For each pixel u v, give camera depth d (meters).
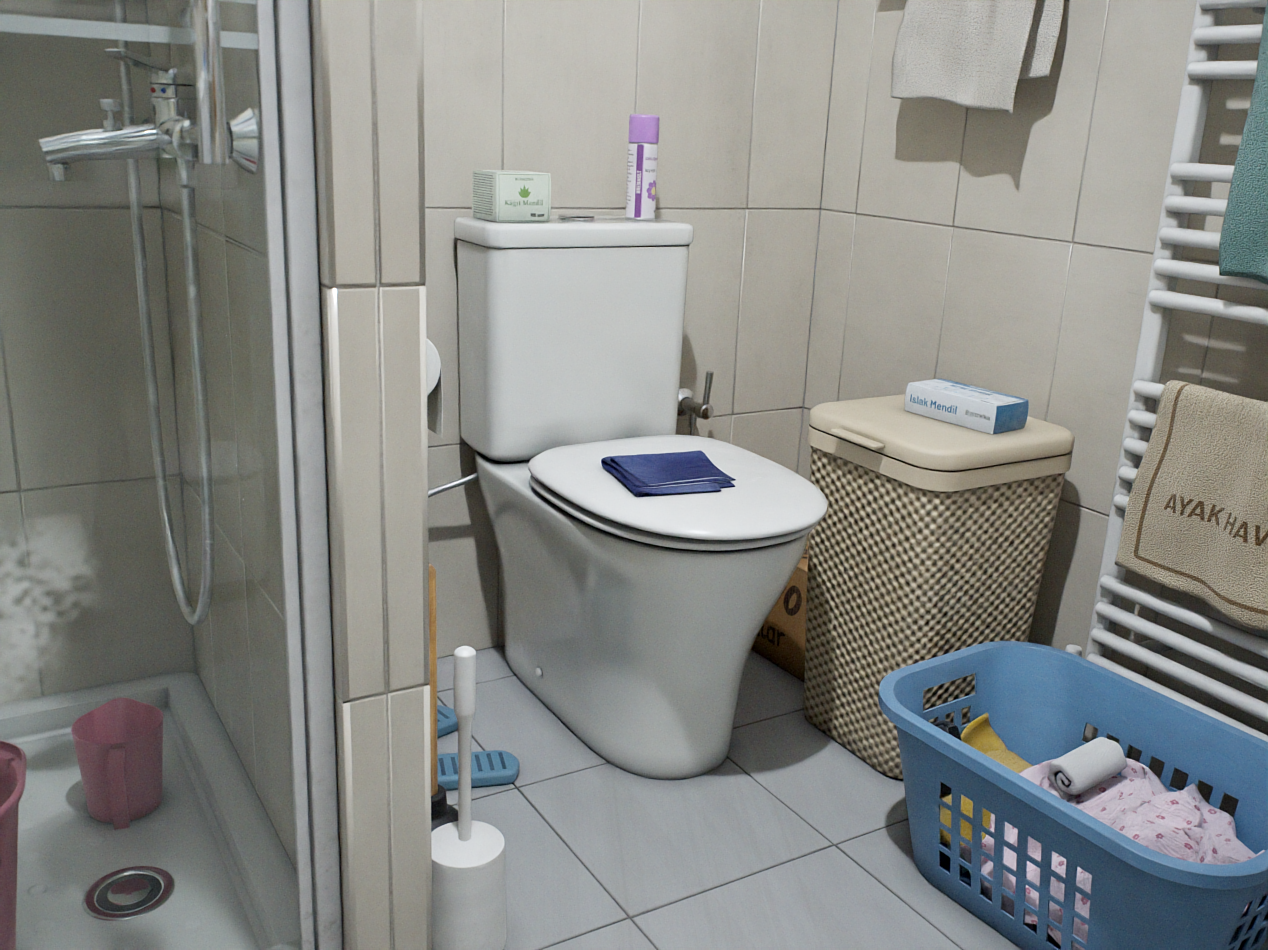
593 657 1.768
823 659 1.893
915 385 1.803
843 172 2.230
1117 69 1.701
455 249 1.929
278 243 1.012
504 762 1.754
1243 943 1.436
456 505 2.060
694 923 1.456
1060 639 1.909
